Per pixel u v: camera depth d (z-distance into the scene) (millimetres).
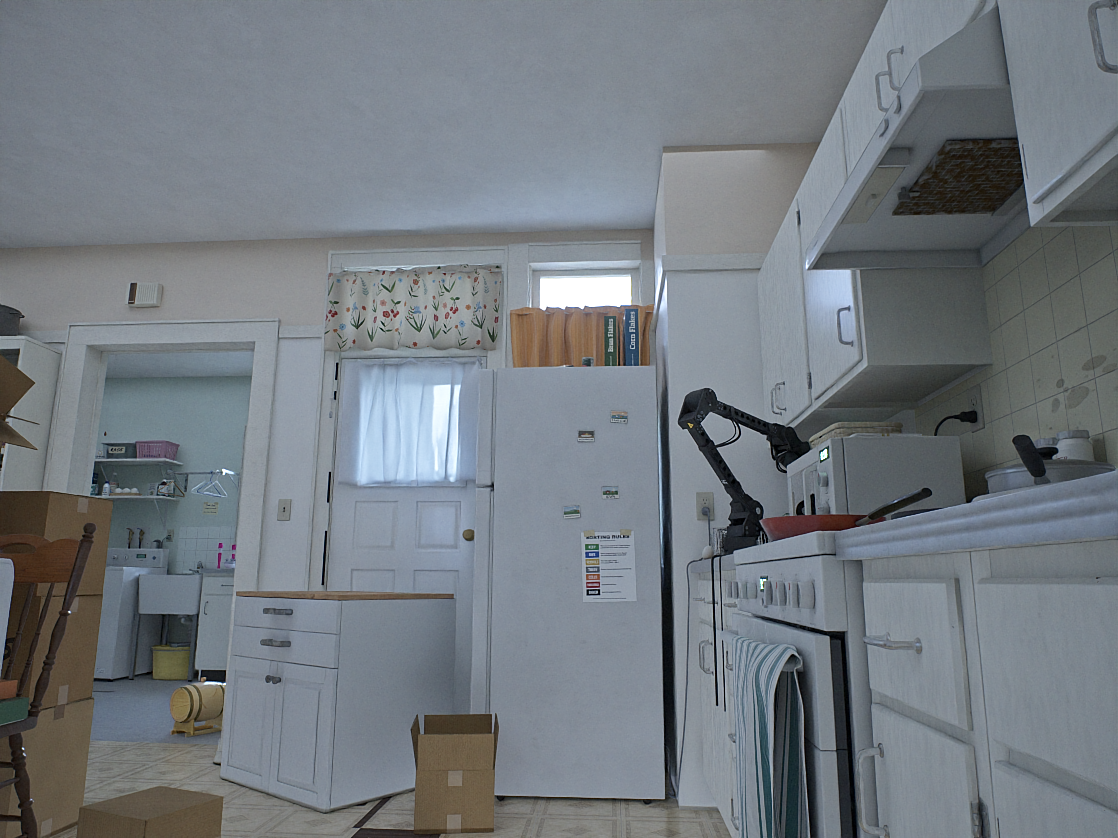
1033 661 606
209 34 2727
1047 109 1076
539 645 3073
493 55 2842
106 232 4311
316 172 3672
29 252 4496
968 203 1664
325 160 3566
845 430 2075
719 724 2413
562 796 2949
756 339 3224
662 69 2915
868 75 1822
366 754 2951
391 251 4296
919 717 865
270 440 4146
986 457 1911
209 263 4395
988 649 680
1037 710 600
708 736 2692
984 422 1920
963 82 1212
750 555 1592
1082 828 540
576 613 3089
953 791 750
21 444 2352
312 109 3174
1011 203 1652
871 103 1805
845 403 2372
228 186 3803
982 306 1908
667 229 3355
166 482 7097
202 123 3270
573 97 3091
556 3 2580
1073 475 1169
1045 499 548
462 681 3817
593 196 3896
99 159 3550
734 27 2687
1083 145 995
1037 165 1105
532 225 4220
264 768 3059
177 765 3463
